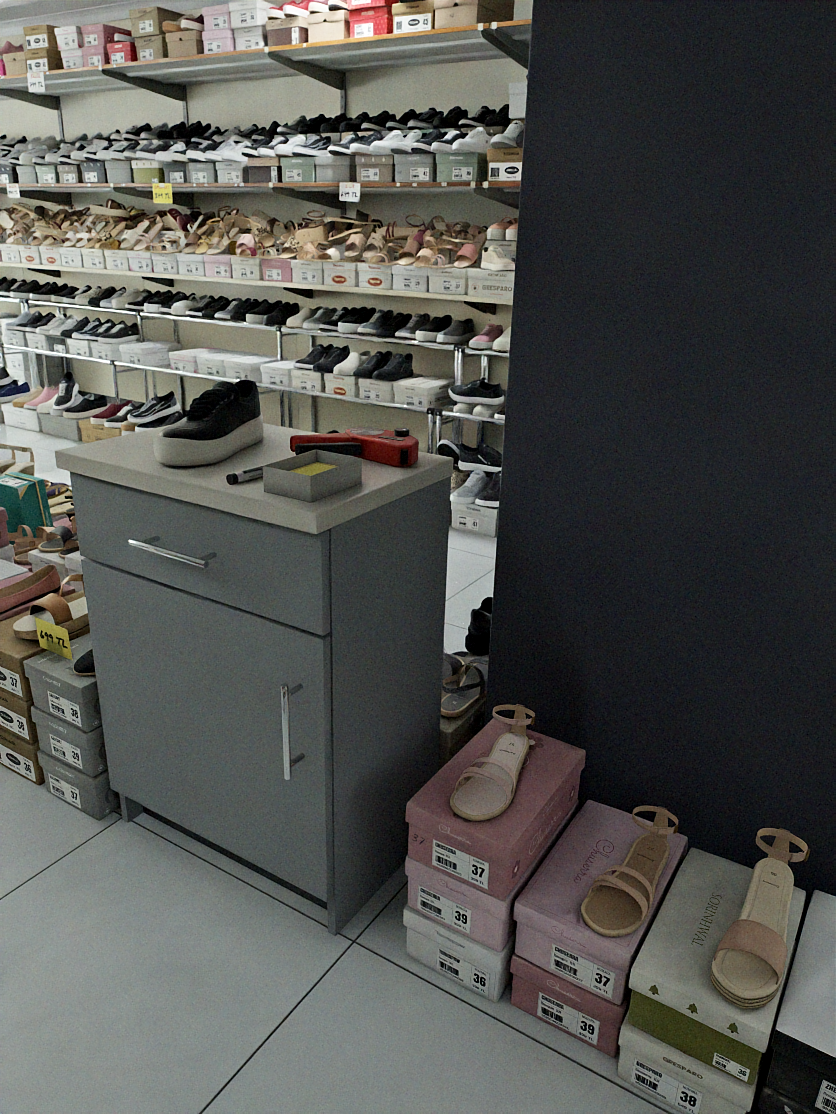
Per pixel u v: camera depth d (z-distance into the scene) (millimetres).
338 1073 1233
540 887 1300
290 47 3961
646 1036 1184
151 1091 1199
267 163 4251
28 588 1953
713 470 1319
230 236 4572
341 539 1217
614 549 1450
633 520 1415
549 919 1243
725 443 1297
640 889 1289
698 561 1376
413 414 4411
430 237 3863
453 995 1366
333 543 1202
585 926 1229
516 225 3662
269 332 4766
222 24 4168
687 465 1338
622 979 1208
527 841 1287
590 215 1303
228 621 1339
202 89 5056
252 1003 1340
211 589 1338
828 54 1082
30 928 1469
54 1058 1242
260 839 1469
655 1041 1177
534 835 1327
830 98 1094
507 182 3599
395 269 3924
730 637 1386
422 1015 1328
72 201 5944
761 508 1297
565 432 1433
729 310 1237
